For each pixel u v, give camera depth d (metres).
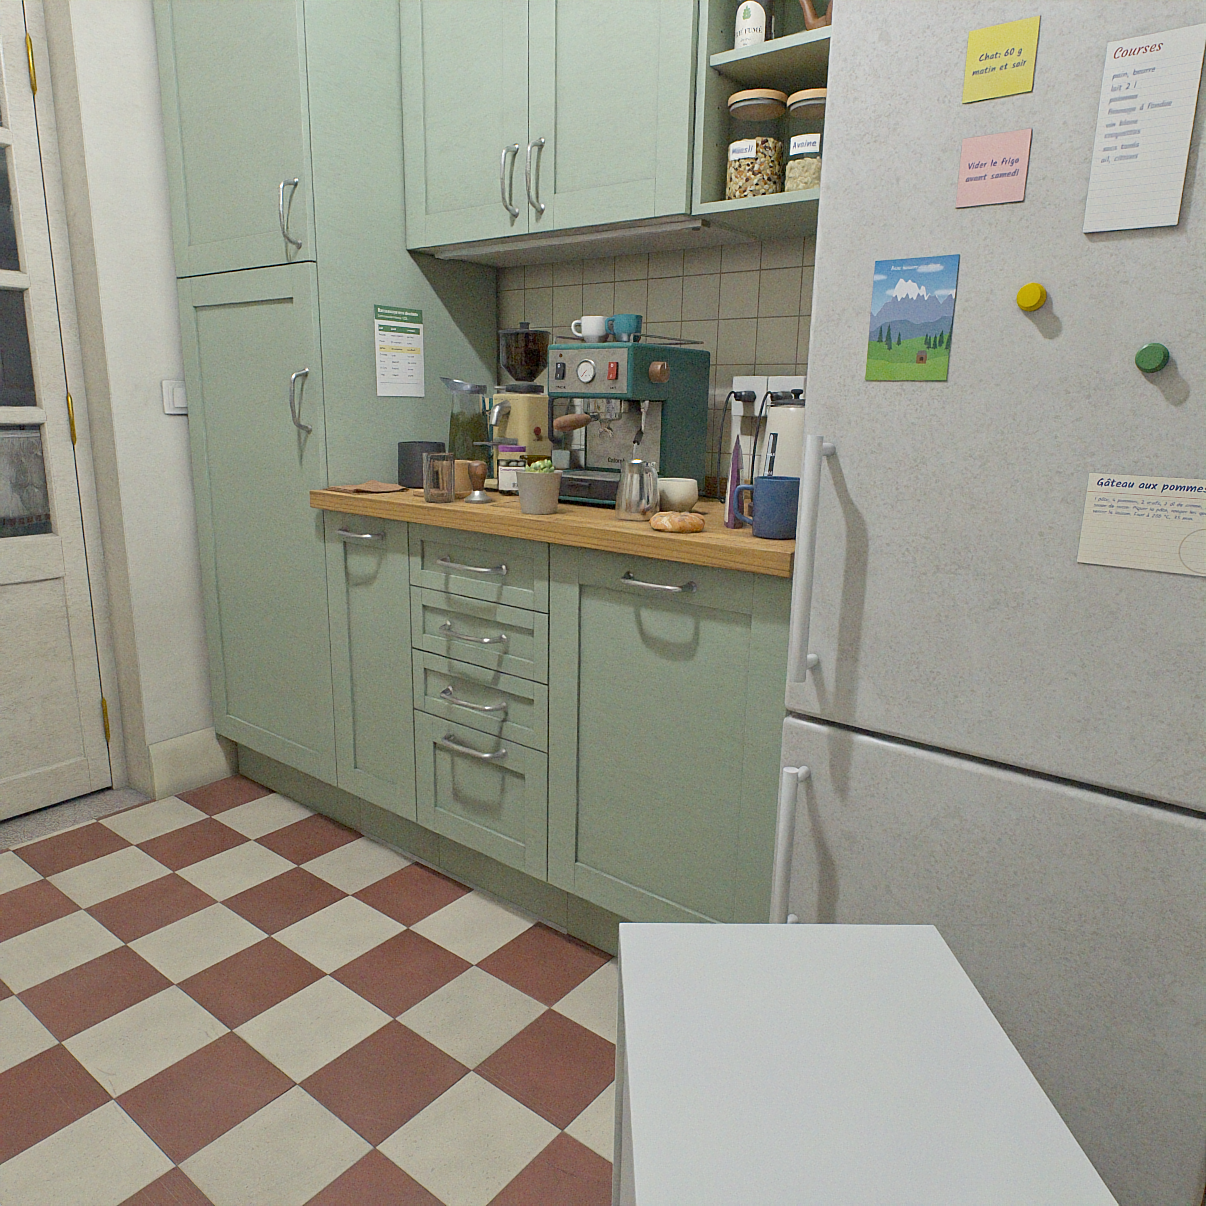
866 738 1.238
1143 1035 1.076
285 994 1.660
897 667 1.189
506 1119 1.382
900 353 1.117
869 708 1.224
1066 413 1.015
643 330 2.119
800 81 1.662
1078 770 1.071
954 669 1.143
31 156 2.109
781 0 1.760
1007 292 1.032
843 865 1.289
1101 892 1.078
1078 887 1.094
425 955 1.785
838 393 1.176
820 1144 0.736
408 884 2.045
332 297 1.974
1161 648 0.996
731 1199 0.683
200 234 2.172
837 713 1.255
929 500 1.126
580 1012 1.628
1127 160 0.935
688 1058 0.829
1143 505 0.982
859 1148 0.733
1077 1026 1.122
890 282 1.110
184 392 2.327
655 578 1.491
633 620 1.544
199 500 2.373
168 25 2.094
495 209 1.920
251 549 2.269
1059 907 1.112
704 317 2.013
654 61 1.637
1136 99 0.922
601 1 1.684
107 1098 1.407
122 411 2.229
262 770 2.535
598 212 1.758
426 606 1.881
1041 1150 0.734
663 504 1.671
